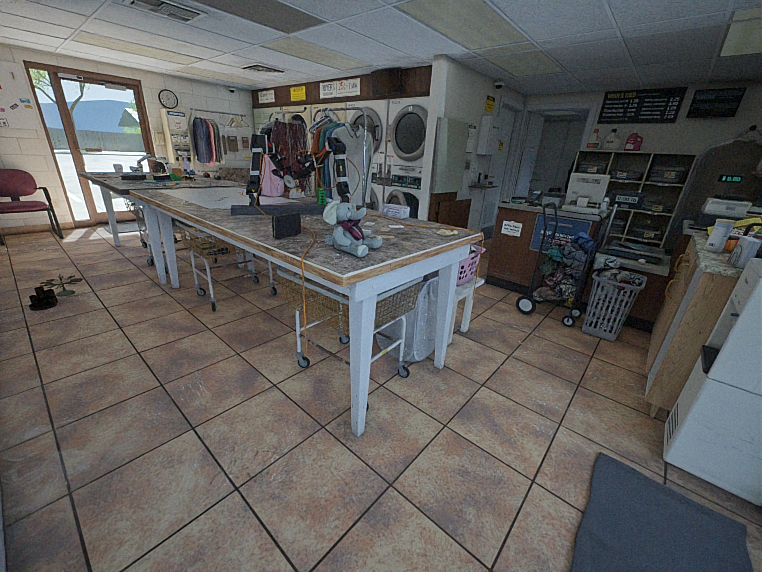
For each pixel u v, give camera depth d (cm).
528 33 262.0
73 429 152.5
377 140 436.2
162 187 286.3
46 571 102.5
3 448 141.3
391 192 430.6
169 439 150.4
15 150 415.4
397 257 132.7
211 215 189.1
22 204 397.2
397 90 394.0
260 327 247.9
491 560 112.3
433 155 362.5
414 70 382.0
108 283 306.6
